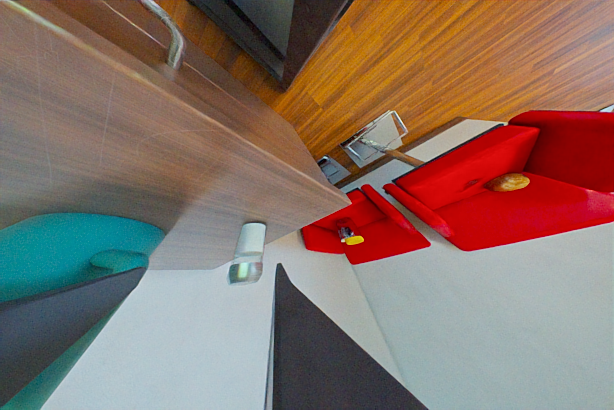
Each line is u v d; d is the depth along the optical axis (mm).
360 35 571
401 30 576
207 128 78
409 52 636
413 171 498
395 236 711
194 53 292
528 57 716
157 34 184
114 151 81
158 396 203
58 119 66
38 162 80
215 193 123
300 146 314
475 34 617
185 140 82
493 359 413
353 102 775
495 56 693
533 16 596
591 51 733
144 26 169
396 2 516
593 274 390
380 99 782
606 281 374
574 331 366
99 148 79
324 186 139
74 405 168
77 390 174
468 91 813
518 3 560
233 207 144
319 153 1028
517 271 469
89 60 53
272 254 522
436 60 673
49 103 61
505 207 513
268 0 356
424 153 954
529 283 443
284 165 108
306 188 135
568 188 444
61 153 78
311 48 159
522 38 651
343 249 781
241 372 269
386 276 699
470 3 542
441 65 692
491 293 478
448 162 427
